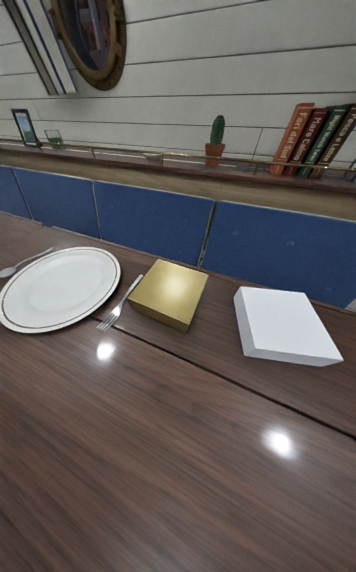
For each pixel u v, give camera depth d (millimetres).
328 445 230
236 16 507
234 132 705
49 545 176
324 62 506
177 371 295
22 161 1015
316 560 171
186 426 243
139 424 245
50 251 546
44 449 226
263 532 182
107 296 393
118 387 277
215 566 168
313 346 277
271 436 236
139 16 581
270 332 294
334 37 471
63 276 457
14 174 1019
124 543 177
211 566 168
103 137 943
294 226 584
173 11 545
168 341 334
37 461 218
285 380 286
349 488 204
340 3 435
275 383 283
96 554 172
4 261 507
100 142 970
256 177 582
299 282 676
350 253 561
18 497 198
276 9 475
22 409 256
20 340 333
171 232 790
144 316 374
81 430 239
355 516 190
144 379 286
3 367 298
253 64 560
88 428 241
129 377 288
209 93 652
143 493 200
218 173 621
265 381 285
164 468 214
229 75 598
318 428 243
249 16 499
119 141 923
